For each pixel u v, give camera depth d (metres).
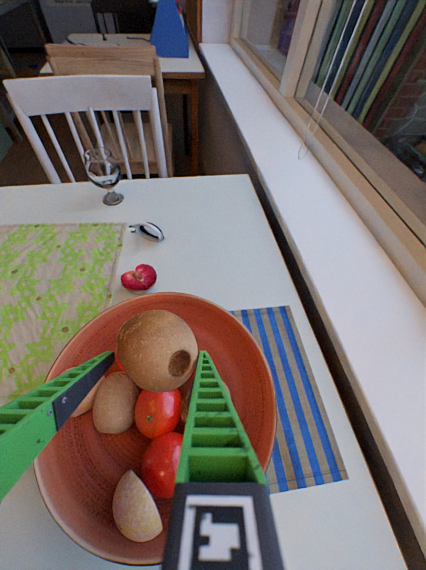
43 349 0.334
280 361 0.340
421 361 0.322
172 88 1.114
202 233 0.477
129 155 1.118
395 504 0.283
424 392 0.299
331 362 0.390
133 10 1.476
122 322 0.329
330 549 0.235
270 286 0.413
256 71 0.941
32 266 0.413
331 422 0.300
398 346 0.332
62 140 2.084
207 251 0.451
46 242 0.445
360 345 0.331
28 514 0.239
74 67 0.785
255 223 0.501
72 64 0.779
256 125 0.704
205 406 0.090
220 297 0.396
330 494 0.259
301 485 0.262
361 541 0.239
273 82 0.833
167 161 1.148
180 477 0.057
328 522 0.246
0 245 0.436
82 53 0.755
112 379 0.268
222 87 0.871
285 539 0.238
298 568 0.227
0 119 1.916
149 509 0.191
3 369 0.316
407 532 0.268
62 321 0.359
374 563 0.230
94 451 0.258
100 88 0.609
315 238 0.446
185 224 0.490
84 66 0.783
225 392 0.097
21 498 0.246
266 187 0.538
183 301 0.340
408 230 0.423
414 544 0.260
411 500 0.240
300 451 0.280
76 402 0.108
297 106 0.719
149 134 1.286
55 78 0.572
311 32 0.628
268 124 0.711
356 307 0.365
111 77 0.592
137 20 3.356
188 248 0.453
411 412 0.285
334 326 0.346
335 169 0.550
